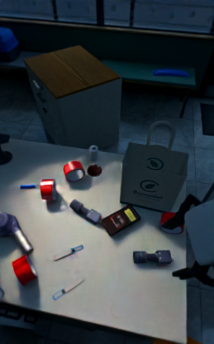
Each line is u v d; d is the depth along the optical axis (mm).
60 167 1113
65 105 1820
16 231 846
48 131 2601
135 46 2750
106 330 1345
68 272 809
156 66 2716
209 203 374
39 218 940
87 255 847
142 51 2781
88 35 2754
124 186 877
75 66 2025
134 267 821
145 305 746
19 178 1069
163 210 942
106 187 1041
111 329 1128
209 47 2602
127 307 742
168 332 701
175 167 884
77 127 2059
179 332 701
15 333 1110
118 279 796
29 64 2041
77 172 1077
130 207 944
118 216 918
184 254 852
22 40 2961
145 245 873
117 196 1011
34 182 1055
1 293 733
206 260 350
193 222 389
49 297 759
